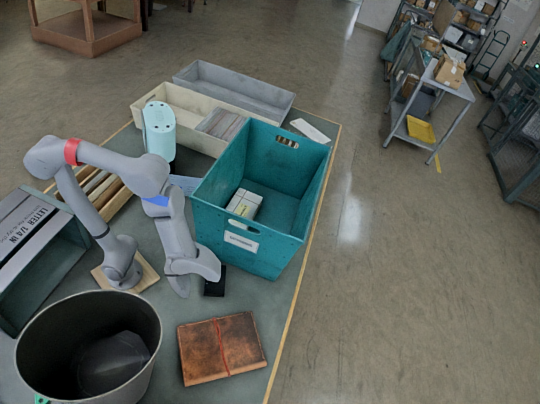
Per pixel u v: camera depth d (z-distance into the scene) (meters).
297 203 1.281
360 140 3.329
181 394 0.727
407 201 2.775
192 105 1.543
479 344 1.895
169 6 5.117
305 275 1.989
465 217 2.818
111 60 3.365
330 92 4.009
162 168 0.587
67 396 0.548
